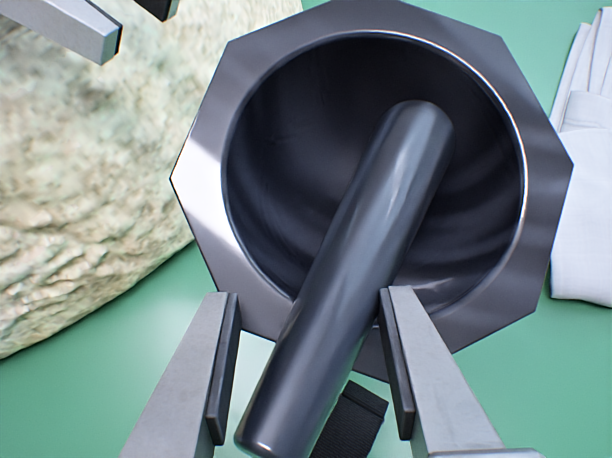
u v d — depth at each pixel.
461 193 0.137
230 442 0.206
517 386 0.208
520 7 0.297
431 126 0.120
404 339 0.085
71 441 0.209
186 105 0.190
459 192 0.137
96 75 0.160
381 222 0.104
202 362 0.083
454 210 0.137
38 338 0.217
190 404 0.075
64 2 0.100
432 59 0.127
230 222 0.115
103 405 0.215
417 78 0.134
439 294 0.121
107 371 0.221
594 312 0.219
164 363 0.221
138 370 0.220
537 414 0.203
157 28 0.168
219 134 0.119
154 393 0.077
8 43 0.148
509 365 0.212
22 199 0.167
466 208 0.134
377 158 0.115
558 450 0.197
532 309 0.114
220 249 0.114
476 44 0.125
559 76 0.274
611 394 0.205
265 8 0.214
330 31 0.124
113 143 0.176
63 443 0.209
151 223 0.207
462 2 0.301
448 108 0.135
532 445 0.199
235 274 0.113
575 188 0.222
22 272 0.184
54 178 0.167
